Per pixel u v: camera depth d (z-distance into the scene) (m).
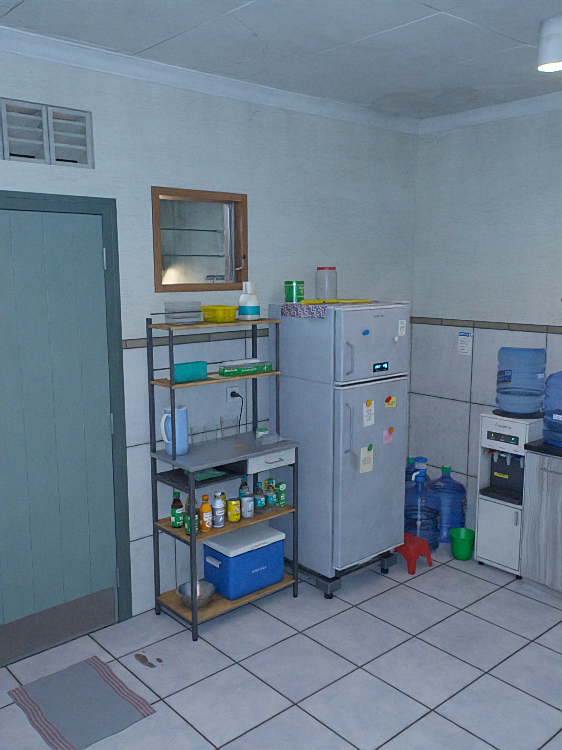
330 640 3.382
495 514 4.082
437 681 3.057
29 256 3.021
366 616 3.610
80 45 2.994
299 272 4.094
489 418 4.040
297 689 2.998
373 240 4.490
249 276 3.848
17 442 3.085
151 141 3.351
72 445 3.260
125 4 2.540
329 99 3.966
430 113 4.353
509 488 4.132
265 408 4.046
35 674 3.122
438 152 4.548
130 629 3.490
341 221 4.274
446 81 3.601
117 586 3.511
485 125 4.276
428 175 4.625
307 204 4.070
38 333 3.087
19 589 3.178
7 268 2.965
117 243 3.288
